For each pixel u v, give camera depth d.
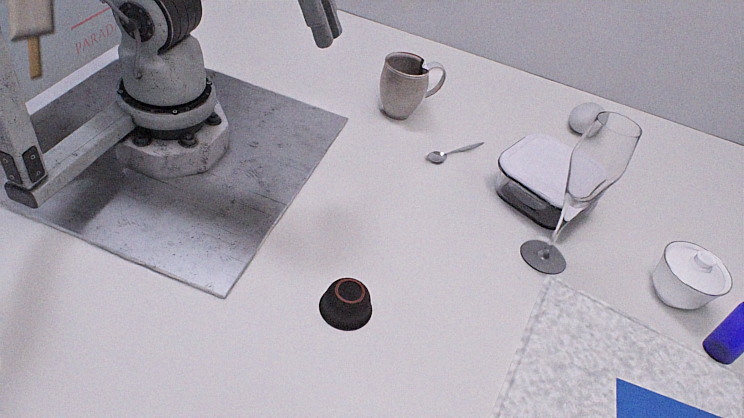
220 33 1.108
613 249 0.850
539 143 0.905
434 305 0.712
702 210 0.965
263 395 0.586
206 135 0.789
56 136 0.799
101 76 0.921
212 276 0.672
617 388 0.663
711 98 1.120
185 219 0.729
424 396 0.617
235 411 0.568
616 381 0.670
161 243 0.694
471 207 0.861
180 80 0.711
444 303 0.717
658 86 1.142
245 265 0.694
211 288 0.659
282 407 0.580
